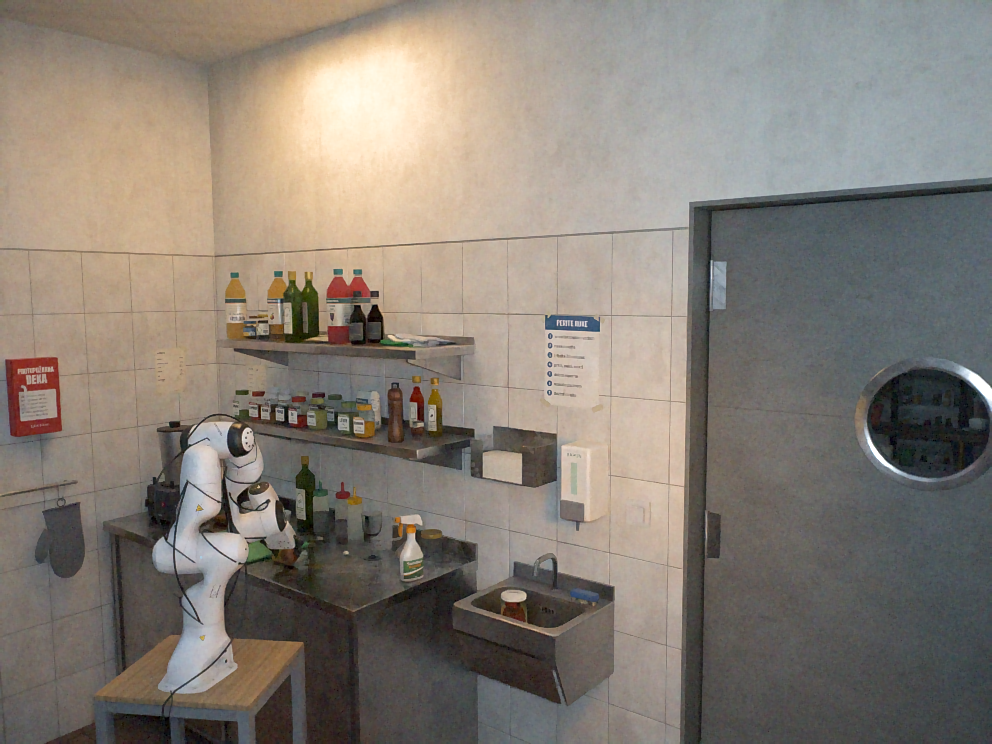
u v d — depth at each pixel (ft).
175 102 11.836
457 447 9.204
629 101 7.861
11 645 10.495
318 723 8.802
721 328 7.823
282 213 11.357
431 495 9.987
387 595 8.444
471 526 9.614
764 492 7.691
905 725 7.072
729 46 7.204
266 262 11.681
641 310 7.968
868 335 6.997
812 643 7.523
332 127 10.561
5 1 9.475
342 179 10.523
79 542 10.840
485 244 9.127
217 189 12.291
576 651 7.887
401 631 8.631
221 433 7.562
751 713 7.958
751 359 7.663
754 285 7.586
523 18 8.553
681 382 7.764
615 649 8.486
